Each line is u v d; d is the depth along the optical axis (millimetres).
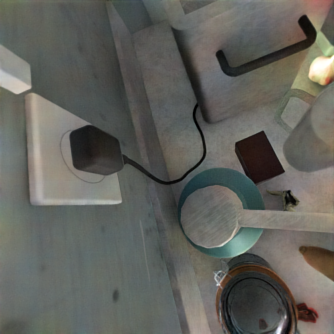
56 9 203
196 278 303
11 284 88
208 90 244
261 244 296
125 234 185
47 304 100
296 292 274
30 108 124
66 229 125
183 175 339
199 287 300
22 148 115
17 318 86
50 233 114
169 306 219
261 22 171
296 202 288
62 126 142
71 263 120
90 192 147
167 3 165
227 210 95
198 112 369
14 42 136
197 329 240
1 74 109
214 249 161
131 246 188
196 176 184
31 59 146
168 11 163
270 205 307
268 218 94
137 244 199
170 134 370
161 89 398
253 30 177
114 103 263
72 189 131
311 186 301
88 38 254
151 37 436
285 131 329
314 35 171
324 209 291
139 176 260
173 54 413
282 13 169
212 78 224
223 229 94
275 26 180
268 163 272
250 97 294
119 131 248
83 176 145
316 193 298
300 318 264
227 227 94
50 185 116
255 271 212
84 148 135
